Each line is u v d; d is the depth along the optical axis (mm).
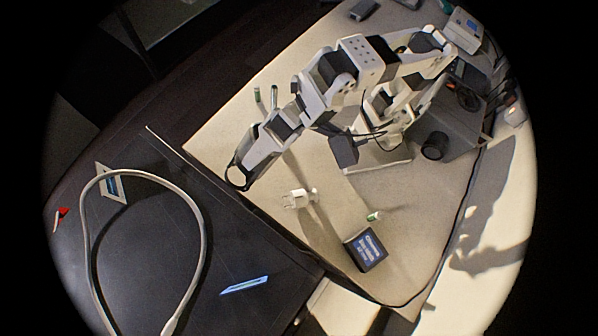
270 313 253
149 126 1334
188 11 1384
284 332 1022
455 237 436
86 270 244
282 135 267
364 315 560
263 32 1659
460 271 362
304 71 241
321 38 598
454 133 405
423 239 432
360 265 387
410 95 309
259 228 284
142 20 1344
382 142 479
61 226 264
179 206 287
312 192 427
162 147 312
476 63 628
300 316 1003
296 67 555
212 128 483
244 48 1589
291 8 1783
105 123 1324
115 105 1372
